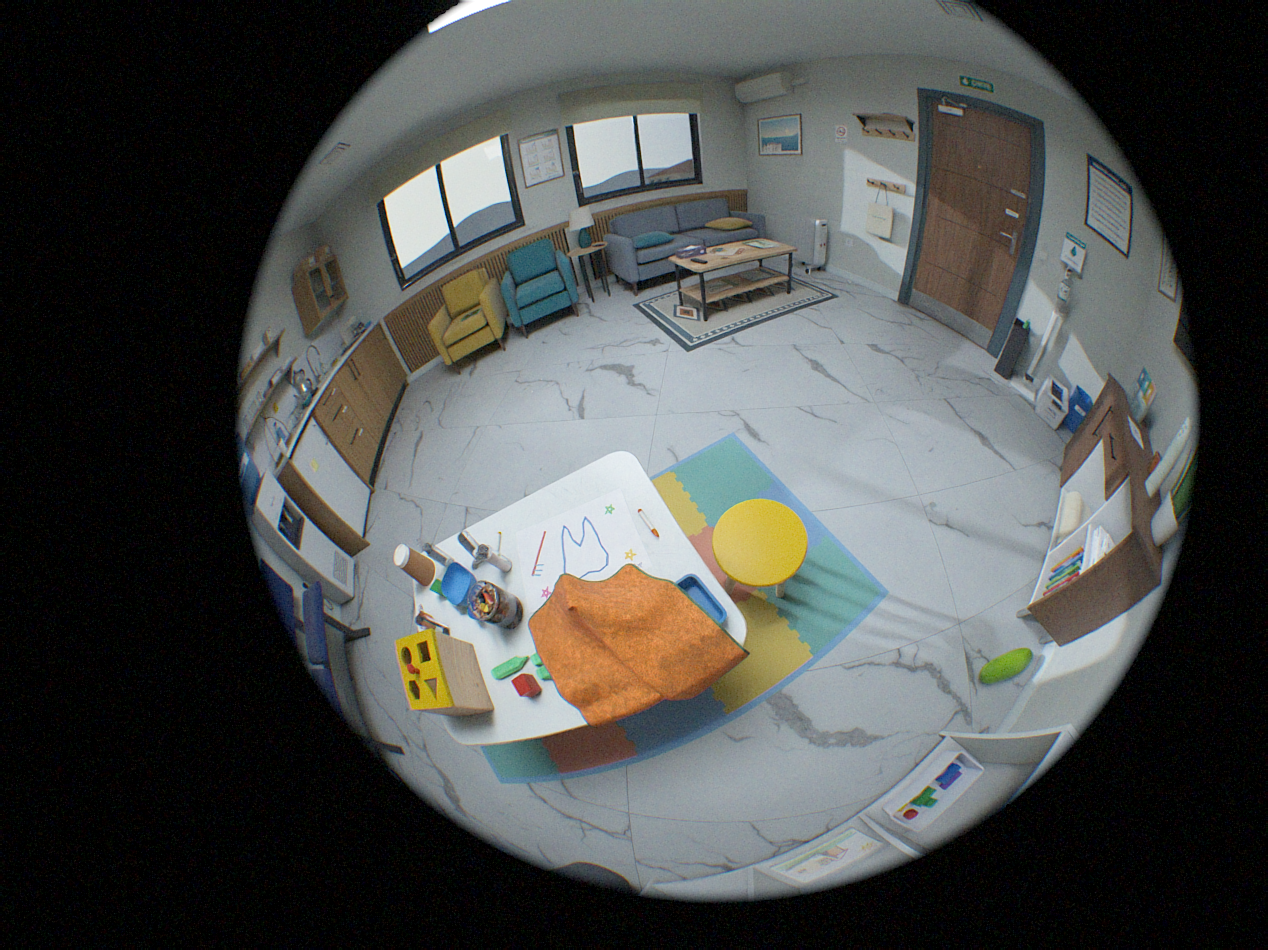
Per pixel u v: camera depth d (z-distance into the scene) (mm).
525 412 1682
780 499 1184
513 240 2319
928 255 2015
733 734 569
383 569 808
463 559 522
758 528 807
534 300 2226
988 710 366
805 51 1275
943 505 1064
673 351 2016
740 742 545
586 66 1274
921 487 1147
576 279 3009
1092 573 276
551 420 1611
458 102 810
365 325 1458
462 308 2117
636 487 682
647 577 518
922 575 872
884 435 1381
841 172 2244
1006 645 537
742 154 3041
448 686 216
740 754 511
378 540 930
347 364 1073
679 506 1191
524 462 1394
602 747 503
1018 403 1451
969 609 716
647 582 504
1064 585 392
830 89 1629
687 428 1504
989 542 884
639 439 1471
